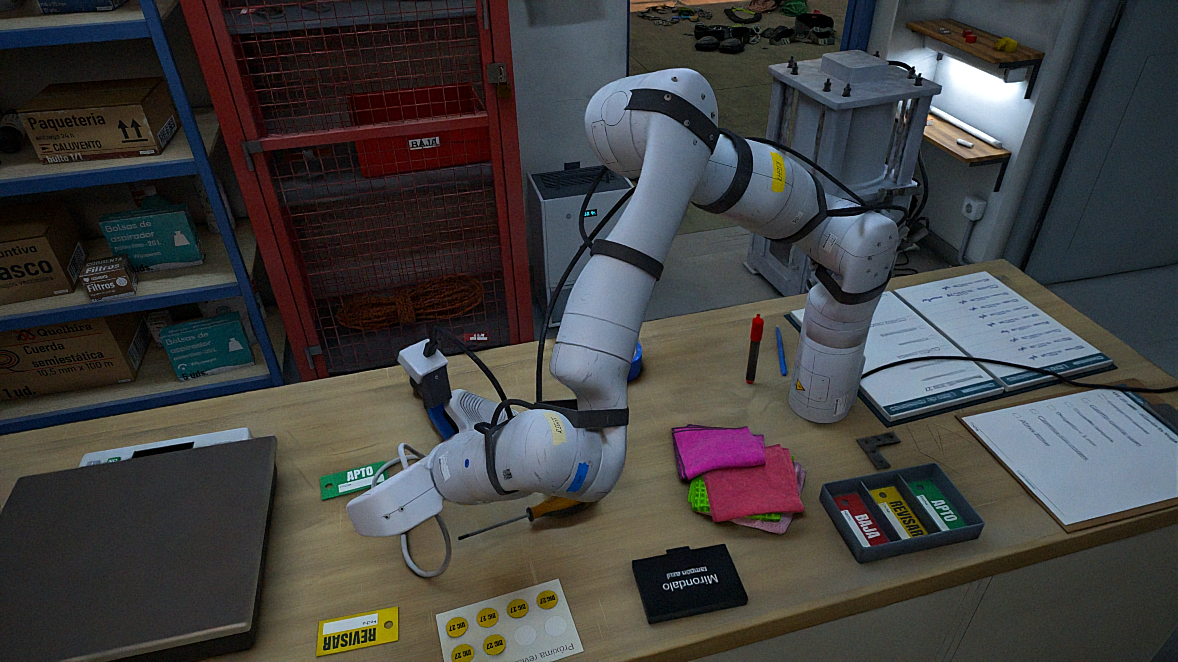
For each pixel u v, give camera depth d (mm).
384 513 733
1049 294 1397
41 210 2240
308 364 2416
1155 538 1024
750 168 775
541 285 2834
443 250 2909
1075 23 2496
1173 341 2751
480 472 688
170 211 2254
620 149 672
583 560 930
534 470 603
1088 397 1155
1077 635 1148
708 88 664
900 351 1240
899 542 911
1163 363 2648
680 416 1141
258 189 2054
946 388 1163
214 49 1832
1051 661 1181
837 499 997
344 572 921
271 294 2855
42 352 2331
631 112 649
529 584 903
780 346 1265
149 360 2560
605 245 638
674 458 1069
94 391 2431
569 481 616
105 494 939
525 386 1203
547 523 978
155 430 1131
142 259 2301
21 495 940
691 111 641
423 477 759
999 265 1483
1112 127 2667
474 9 2013
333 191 2217
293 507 1006
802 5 6685
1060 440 1081
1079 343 1251
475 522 981
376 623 861
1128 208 2916
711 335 1308
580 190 2590
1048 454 1059
